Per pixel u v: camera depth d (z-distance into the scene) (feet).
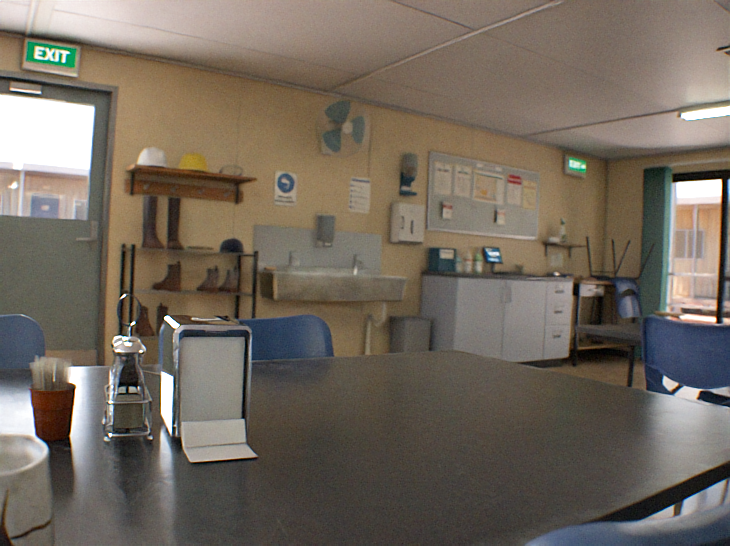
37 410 2.165
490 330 17.248
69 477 1.844
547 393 3.587
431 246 17.993
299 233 15.537
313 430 2.607
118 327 13.124
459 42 11.662
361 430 2.646
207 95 14.047
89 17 10.838
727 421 2.926
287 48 12.535
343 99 16.124
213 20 11.051
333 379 3.758
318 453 2.295
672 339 6.581
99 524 1.536
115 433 2.358
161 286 13.106
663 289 20.194
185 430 2.270
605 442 2.560
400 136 17.217
